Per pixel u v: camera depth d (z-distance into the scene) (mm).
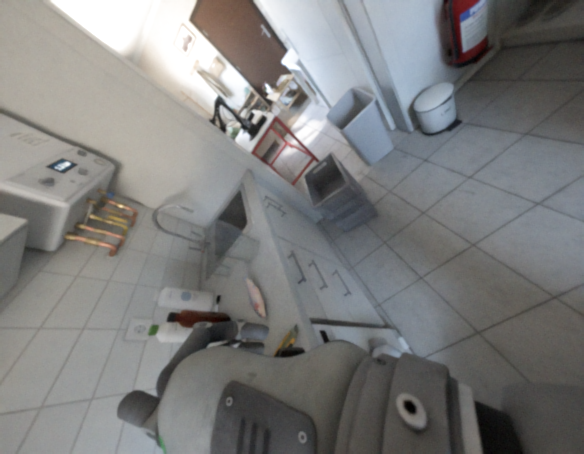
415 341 927
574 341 630
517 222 831
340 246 1474
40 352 521
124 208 982
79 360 558
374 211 1365
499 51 1170
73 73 748
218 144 1065
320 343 476
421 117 1201
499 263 823
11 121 685
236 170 1208
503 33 1103
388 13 915
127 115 878
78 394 514
